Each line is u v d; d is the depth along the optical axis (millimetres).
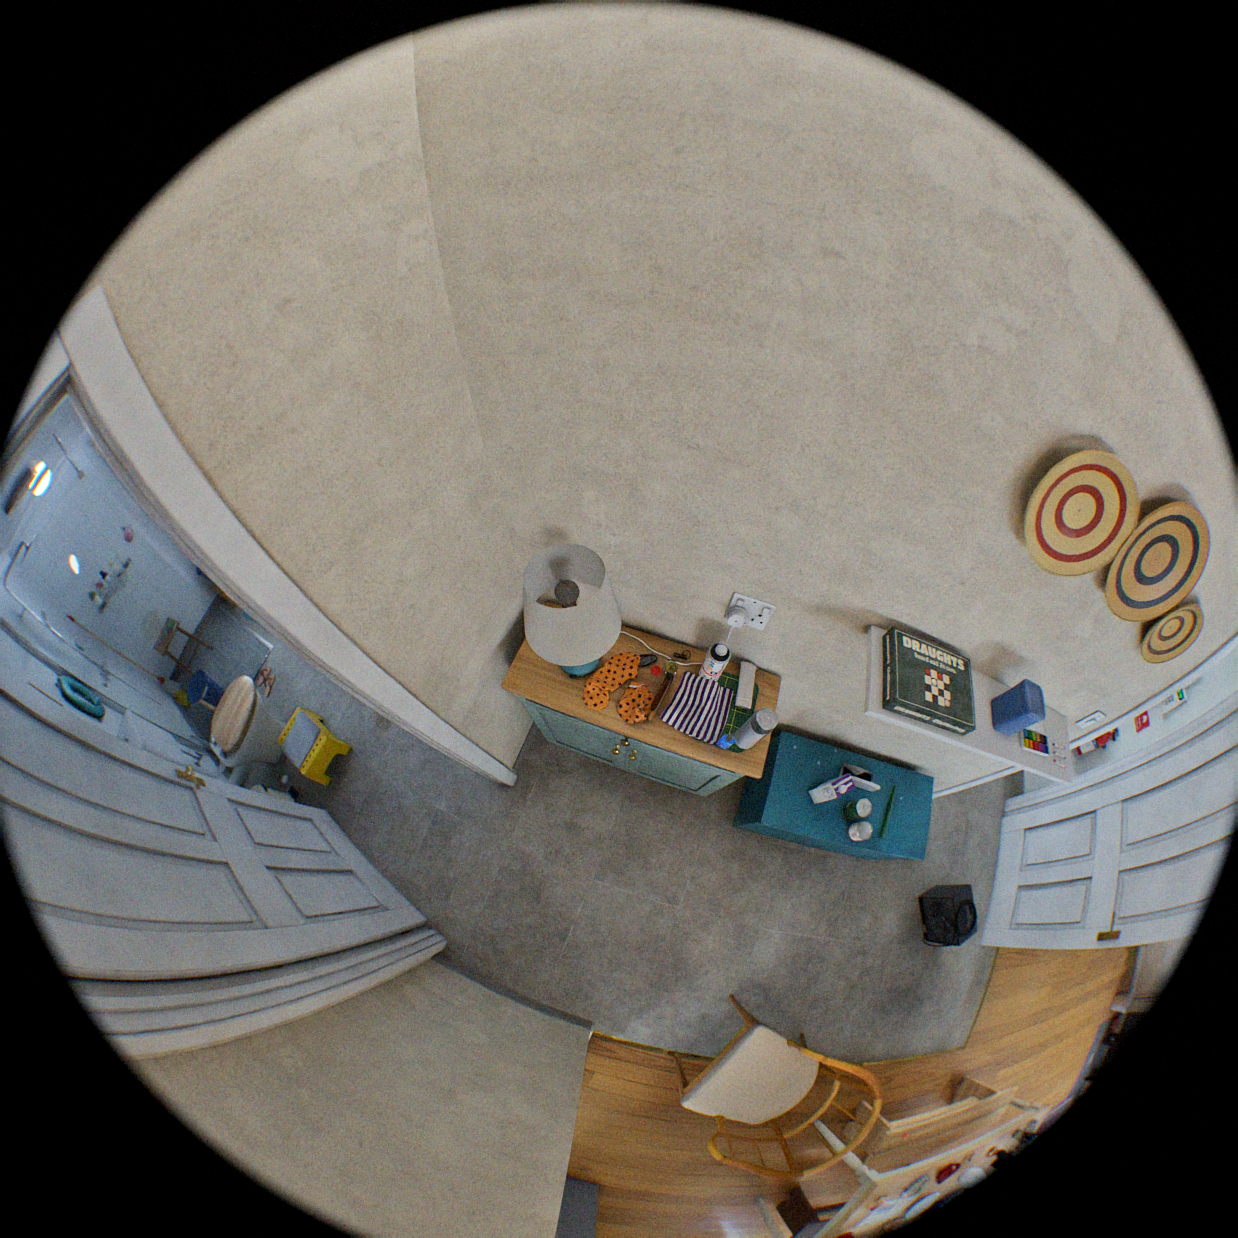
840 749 1418
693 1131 855
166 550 1646
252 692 1510
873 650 803
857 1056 991
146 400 128
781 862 1605
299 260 206
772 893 1533
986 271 167
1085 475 261
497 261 410
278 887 805
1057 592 465
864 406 447
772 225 271
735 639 1132
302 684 2027
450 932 1427
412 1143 253
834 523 662
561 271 416
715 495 729
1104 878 549
